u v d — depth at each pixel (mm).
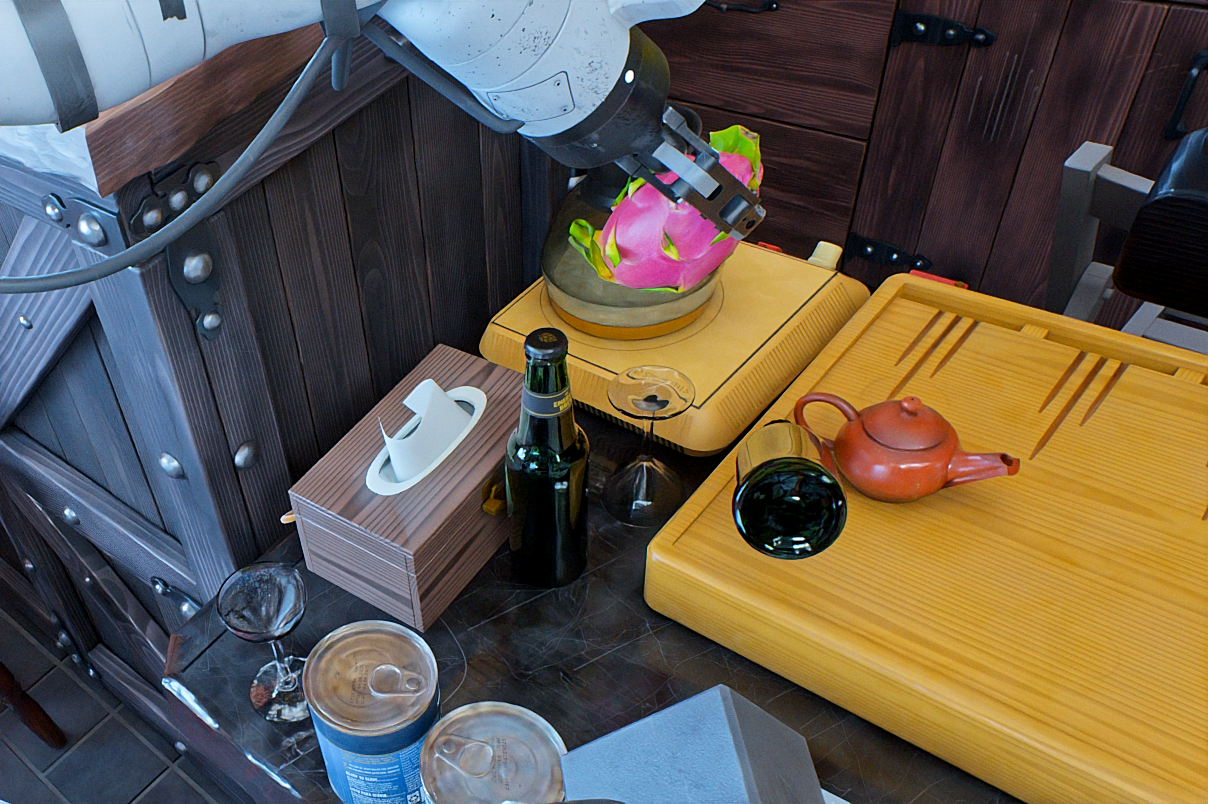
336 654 746
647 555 808
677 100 2020
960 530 757
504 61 531
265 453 963
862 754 731
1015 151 1652
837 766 729
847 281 970
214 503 945
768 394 920
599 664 821
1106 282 1158
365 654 741
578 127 573
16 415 1310
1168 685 654
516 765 663
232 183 464
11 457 1352
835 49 1753
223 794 1650
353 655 743
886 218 1860
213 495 939
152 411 917
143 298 797
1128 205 1029
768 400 920
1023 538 742
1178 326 1310
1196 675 654
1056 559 726
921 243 1843
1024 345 860
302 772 814
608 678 811
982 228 1755
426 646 732
